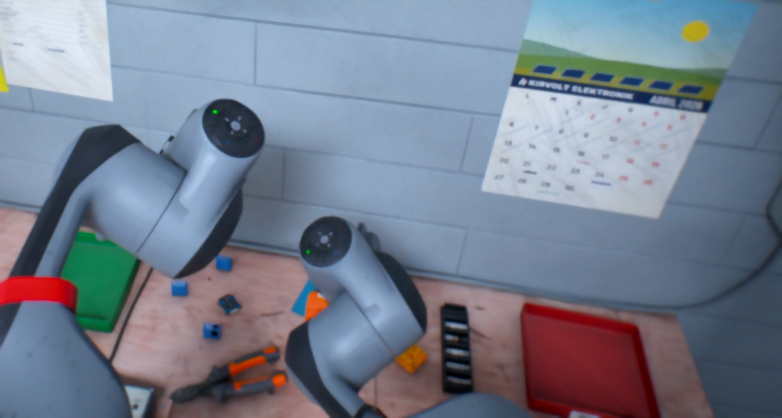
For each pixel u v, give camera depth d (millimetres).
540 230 1228
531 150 1141
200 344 1181
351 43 1100
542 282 1293
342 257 806
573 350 1191
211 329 1175
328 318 806
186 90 1207
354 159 1221
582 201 1176
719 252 1183
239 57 1152
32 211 1420
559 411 1082
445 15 1045
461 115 1133
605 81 1052
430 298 1280
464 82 1100
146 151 676
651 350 1200
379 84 1130
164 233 641
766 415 1372
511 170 1169
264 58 1144
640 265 1230
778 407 1355
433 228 1271
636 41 1009
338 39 1100
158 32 1155
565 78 1061
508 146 1145
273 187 1289
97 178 633
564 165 1145
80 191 619
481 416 603
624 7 986
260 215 1333
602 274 1256
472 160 1176
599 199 1168
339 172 1242
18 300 519
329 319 804
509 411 604
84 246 1352
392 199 1252
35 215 1423
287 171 1263
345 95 1154
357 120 1175
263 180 1284
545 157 1143
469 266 1305
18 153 1364
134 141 677
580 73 1052
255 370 1143
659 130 1079
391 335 783
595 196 1166
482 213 1232
